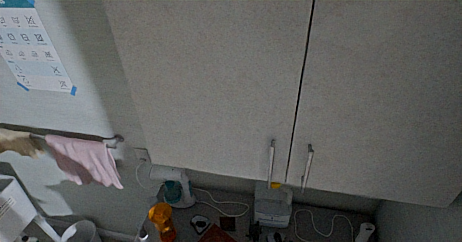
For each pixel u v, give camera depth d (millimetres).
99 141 1391
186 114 704
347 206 1283
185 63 605
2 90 1303
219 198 1368
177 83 646
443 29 451
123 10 557
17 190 1600
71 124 1352
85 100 1218
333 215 1273
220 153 771
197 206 1337
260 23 512
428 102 538
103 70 1083
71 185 1763
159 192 1409
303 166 730
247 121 673
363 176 704
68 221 2161
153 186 1446
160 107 708
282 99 609
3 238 1556
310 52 526
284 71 564
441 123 560
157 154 838
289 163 734
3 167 1814
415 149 615
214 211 1312
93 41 1005
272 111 636
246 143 722
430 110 547
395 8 447
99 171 1407
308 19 488
